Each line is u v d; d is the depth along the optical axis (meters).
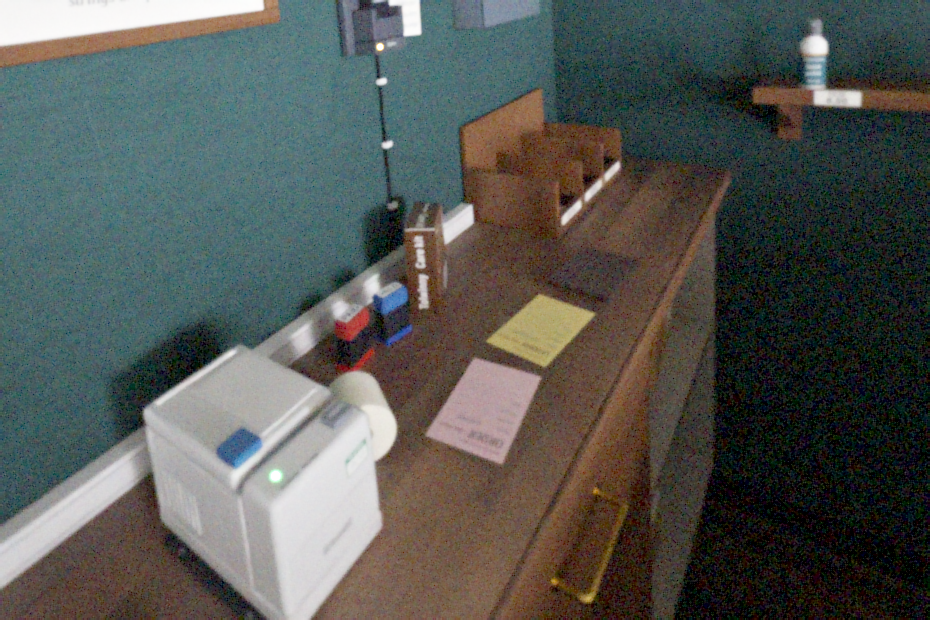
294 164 0.851
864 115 1.196
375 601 0.499
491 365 0.777
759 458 1.450
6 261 0.562
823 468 1.365
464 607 0.487
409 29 1.061
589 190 1.237
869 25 1.165
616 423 0.754
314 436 0.517
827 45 1.213
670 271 0.960
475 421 0.684
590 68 1.531
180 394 0.584
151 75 0.672
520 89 1.431
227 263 0.764
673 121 1.428
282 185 0.834
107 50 0.631
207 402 0.568
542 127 1.508
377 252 1.011
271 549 0.463
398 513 0.578
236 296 0.777
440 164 1.159
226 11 0.737
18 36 0.554
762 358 1.403
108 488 0.620
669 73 1.413
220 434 0.525
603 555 0.618
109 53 0.633
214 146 0.742
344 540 0.515
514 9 1.227
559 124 1.477
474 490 0.595
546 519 0.557
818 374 1.335
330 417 0.528
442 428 0.679
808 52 1.123
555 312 0.879
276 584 0.468
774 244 1.342
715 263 1.429
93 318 0.629
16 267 0.569
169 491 0.565
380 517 0.559
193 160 0.719
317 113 0.885
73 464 0.618
